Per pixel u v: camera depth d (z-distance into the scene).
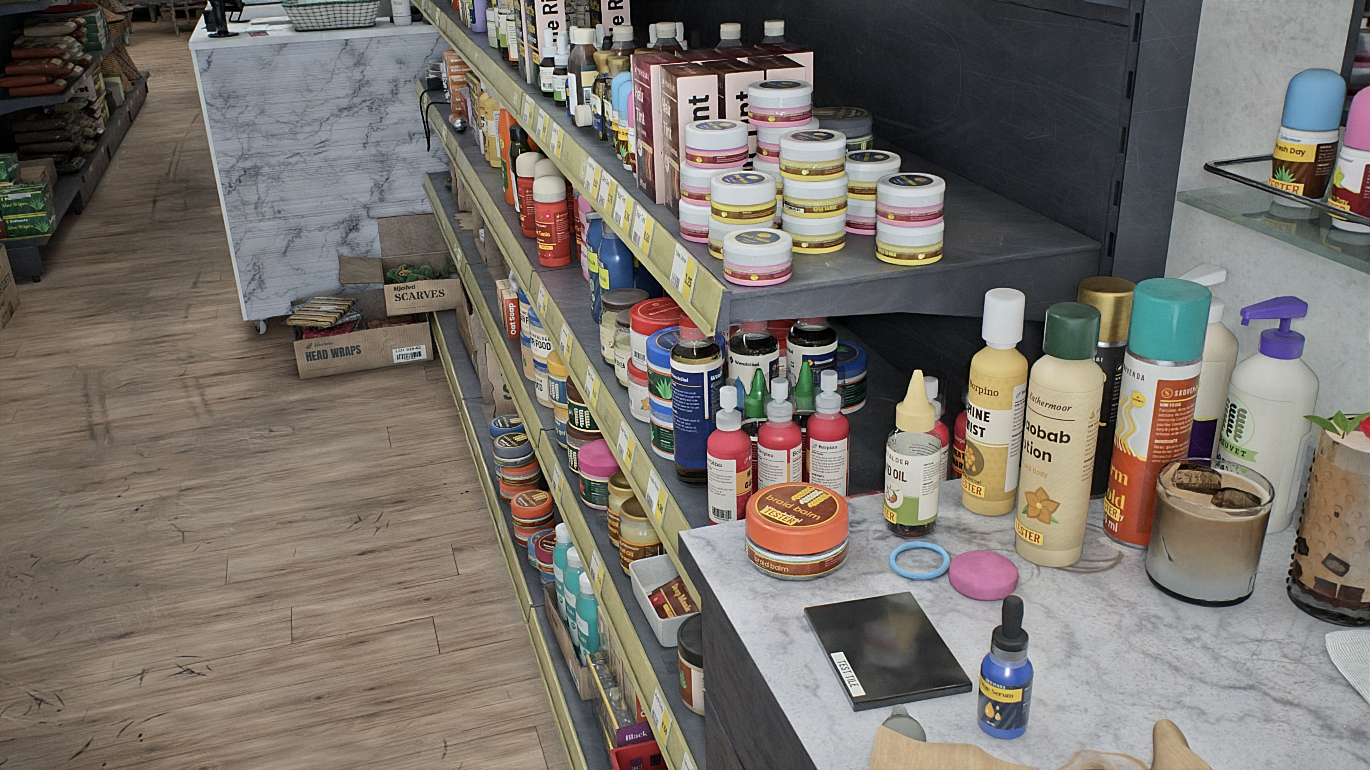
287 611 2.536
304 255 3.913
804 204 1.115
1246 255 1.117
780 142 1.113
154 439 3.307
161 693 2.300
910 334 1.571
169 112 7.557
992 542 1.037
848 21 1.610
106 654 2.418
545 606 2.300
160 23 11.651
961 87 1.353
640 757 1.786
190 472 3.123
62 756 2.146
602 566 1.735
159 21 11.795
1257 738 0.805
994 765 0.761
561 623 2.135
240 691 2.299
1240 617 0.928
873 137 1.571
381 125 3.828
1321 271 1.034
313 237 3.900
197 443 3.276
